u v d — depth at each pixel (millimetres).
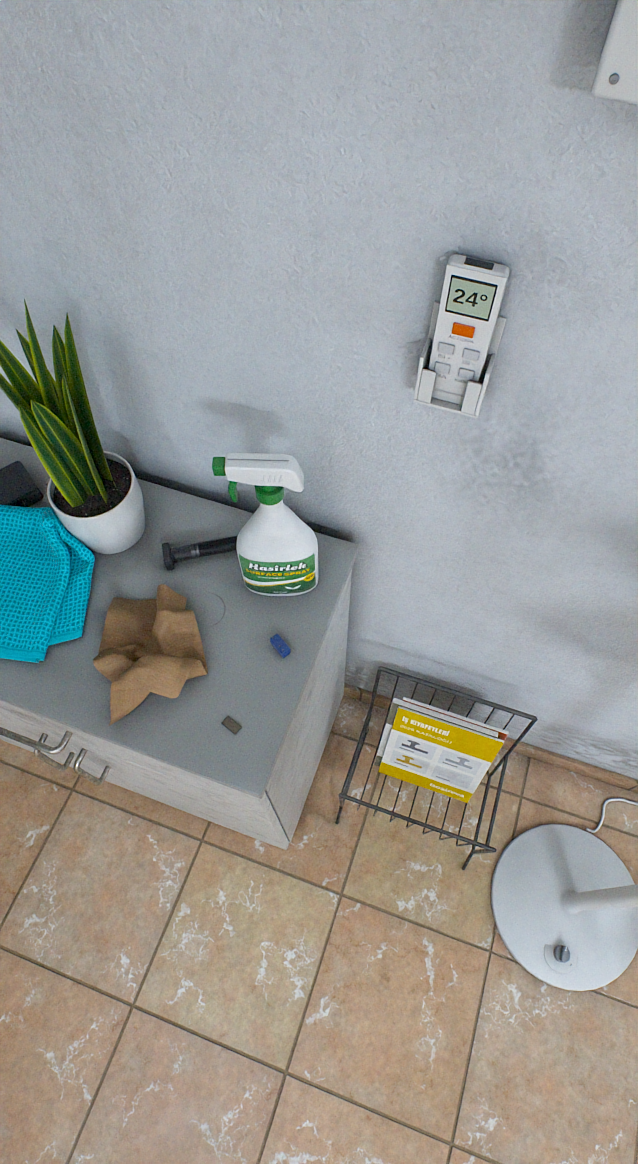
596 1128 1202
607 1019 1289
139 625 867
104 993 1299
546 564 878
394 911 1381
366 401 730
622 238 488
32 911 1369
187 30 466
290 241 587
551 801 1499
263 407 799
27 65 528
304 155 516
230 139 525
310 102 480
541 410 656
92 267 695
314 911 1379
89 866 1415
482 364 601
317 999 1299
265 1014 1285
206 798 1027
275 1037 1266
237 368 755
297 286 627
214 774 783
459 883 1410
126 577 917
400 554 983
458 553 928
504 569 923
